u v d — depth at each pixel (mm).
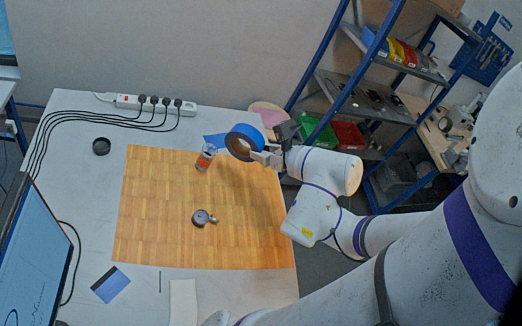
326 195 480
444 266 85
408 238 142
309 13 1183
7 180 1818
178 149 1019
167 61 1599
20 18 1521
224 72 1582
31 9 1468
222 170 947
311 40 1292
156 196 875
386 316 116
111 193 883
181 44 1497
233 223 796
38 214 349
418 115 1138
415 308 95
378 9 1022
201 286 656
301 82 1478
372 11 1045
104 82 1797
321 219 469
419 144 1650
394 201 1215
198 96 1757
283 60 1432
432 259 100
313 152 560
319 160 530
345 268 1264
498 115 69
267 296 612
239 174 933
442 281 82
